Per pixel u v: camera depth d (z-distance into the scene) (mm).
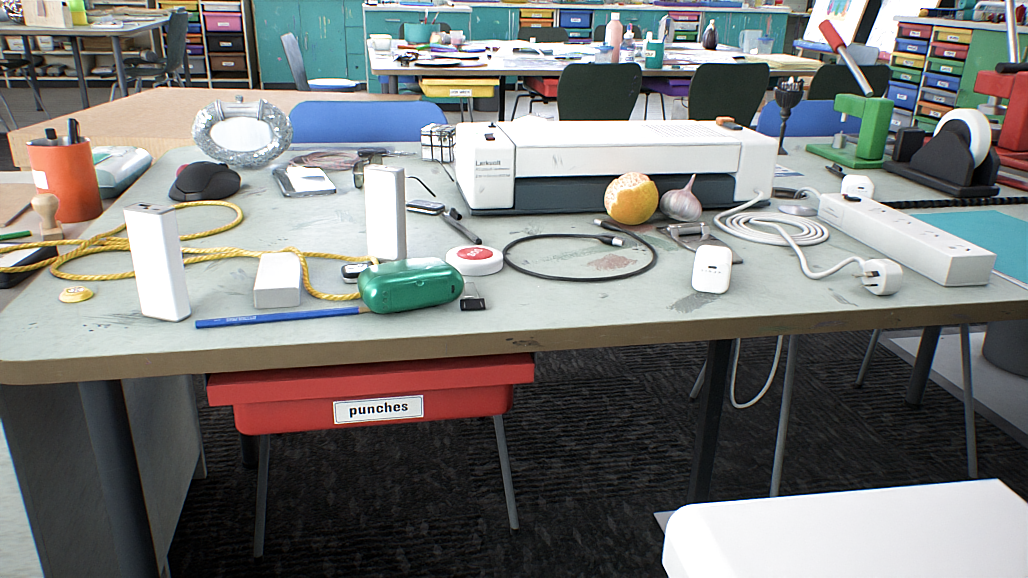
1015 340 2112
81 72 4713
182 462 1428
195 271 862
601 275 884
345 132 1548
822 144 1564
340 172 1299
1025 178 1393
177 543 1427
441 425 1822
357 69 6726
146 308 743
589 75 2755
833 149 1520
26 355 668
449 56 3390
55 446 872
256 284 774
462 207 1125
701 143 1095
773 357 2198
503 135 1097
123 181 1195
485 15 6728
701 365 2141
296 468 1650
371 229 899
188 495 1557
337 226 1026
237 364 700
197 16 6404
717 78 2894
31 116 5286
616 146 1073
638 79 2829
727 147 1105
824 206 1099
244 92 3042
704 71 2867
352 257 895
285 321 746
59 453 882
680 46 4158
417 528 1483
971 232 1070
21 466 787
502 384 769
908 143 1389
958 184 1248
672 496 1596
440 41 3882
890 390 2038
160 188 1176
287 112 2697
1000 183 1345
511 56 3589
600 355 2181
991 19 4321
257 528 1372
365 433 1782
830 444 1791
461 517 1516
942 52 4521
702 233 1023
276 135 1282
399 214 882
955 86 4436
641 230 1045
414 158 1410
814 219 1116
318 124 1533
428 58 3398
